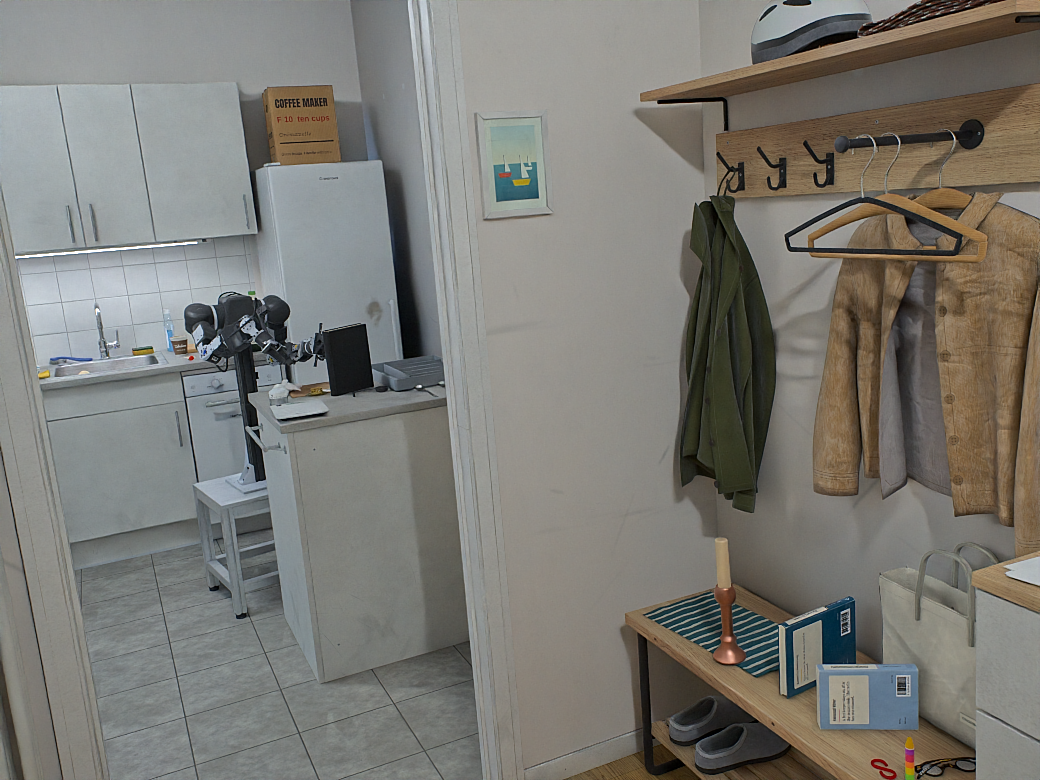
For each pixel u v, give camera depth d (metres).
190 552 4.501
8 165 4.207
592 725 2.567
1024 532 1.571
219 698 3.119
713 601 2.476
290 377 4.685
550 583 2.443
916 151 1.809
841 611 2.057
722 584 2.131
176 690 3.197
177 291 4.877
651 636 2.344
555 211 2.289
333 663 3.165
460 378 2.258
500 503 2.329
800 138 2.085
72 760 1.998
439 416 3.191
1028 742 1.349
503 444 2.325
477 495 2.302
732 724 2.446
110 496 4.352
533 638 2.446
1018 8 1.356
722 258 2.269
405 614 3.249
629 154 2.351
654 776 2.525
